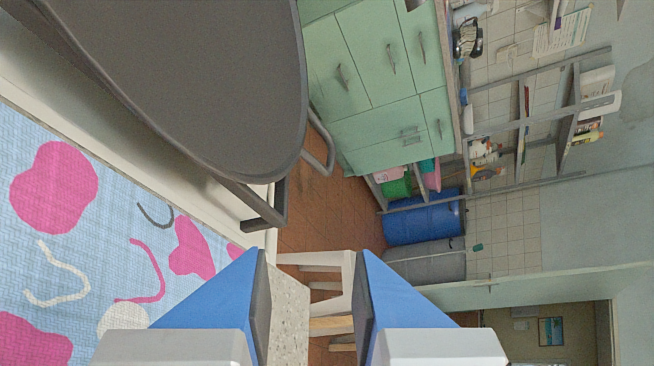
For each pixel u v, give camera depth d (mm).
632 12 1904
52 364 139
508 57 2124
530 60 2177
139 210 175
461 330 80
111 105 189
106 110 187
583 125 2313
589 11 1898
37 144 136
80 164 150
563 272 2477
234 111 215
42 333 136
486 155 2869
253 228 280
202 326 79
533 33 2019
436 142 2252
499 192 3536
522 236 3432
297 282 319
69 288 145
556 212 3340
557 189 3358
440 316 88
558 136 2773
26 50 155
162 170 218
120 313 165
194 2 187
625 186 3142
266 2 249
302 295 327
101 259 158
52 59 164
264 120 244
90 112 179
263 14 245
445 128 2136
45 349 137
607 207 3179
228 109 210
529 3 1868
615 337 3049
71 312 146
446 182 3394
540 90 2383
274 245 317
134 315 172
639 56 2142
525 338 5370
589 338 5042
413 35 1600
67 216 145
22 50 154
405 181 2995
